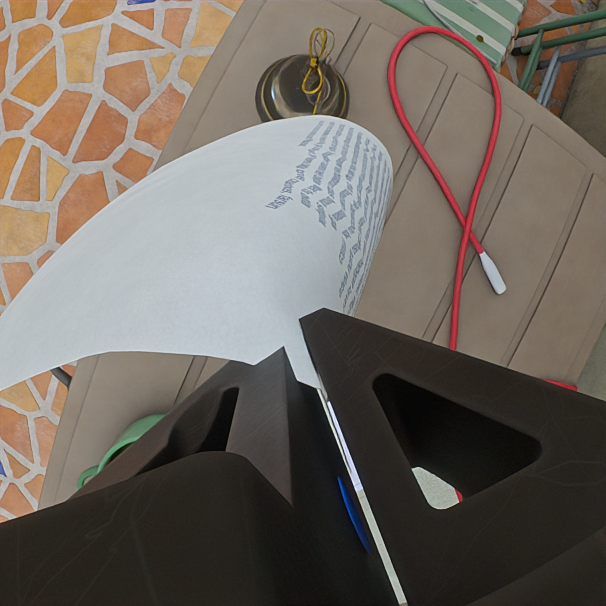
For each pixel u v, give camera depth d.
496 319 0.461
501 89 0.415
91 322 0.063
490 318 0.460
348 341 0.055
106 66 0.855
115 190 0.915
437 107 0.413
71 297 0.079
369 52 0.393
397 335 0.053
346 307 0.099
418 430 0.055
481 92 0.411
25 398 0.979
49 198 0.898
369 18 0.388
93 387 0.428
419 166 0.420
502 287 0.443
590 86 0.883
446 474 0.059
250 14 0.376
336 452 0.057
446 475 0.059
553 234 0.449
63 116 0.865
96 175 0.902
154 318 0.056
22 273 0.922
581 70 0.942
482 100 0.413
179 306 0.056
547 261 0.455
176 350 0.052
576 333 0.477
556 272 0.459
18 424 0.990
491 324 0.461
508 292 0.456
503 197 0.435
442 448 0.054
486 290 0.453
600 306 0.478
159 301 0.058
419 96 0.406
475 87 0.409
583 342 0.484
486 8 0.542
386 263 0.436
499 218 0.439
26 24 0.803
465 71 0.408
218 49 0.381
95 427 0.437
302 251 0.076
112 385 0.430
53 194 0.897
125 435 0.388
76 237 0.153
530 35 0.933
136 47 0.853
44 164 0.882
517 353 0.472
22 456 1.009
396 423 0.057
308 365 0.052
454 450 0.051
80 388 0.430
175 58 0.871
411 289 0.444
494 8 0.543
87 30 0.828
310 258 0.077
